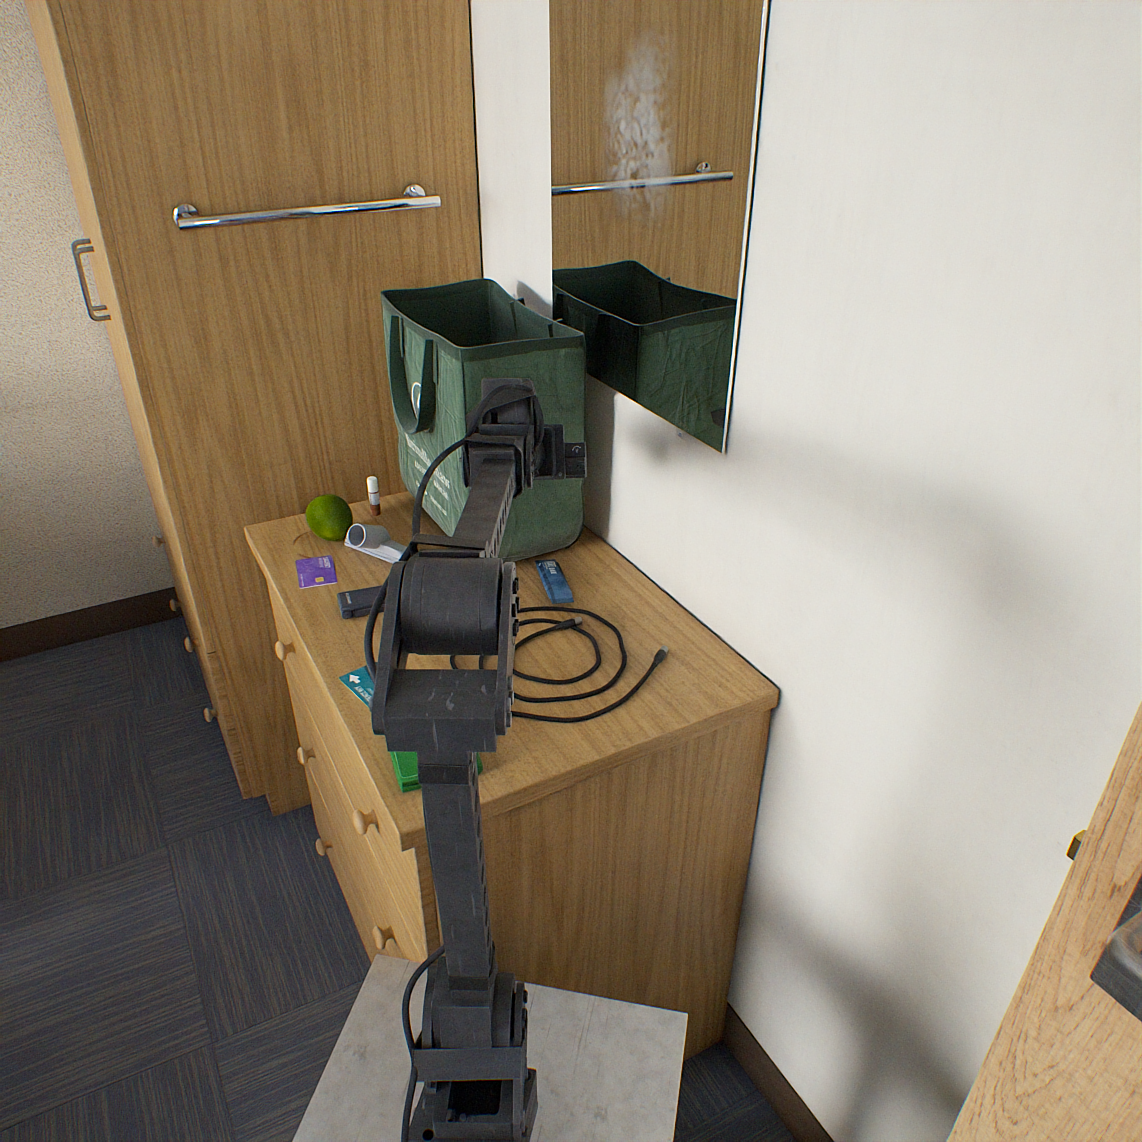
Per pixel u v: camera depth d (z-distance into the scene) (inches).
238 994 63.66
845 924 45.15
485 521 29.62
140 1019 61.90
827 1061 49.82
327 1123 33.76
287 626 57.39
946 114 28.84
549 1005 37.92
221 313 57.18
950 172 29.30
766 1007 54.51
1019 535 30.55
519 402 40.33
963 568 33.02
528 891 43.24
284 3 50.89
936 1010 40.49
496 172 58.39
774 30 34.39
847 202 33.50
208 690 87.07
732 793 47.62
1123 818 21.71
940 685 35.47
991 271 28.94
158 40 48.92
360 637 48.51
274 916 69.27
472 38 56.58
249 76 51.82
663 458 49.18
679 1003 55.55
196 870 73.01
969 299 29.95
